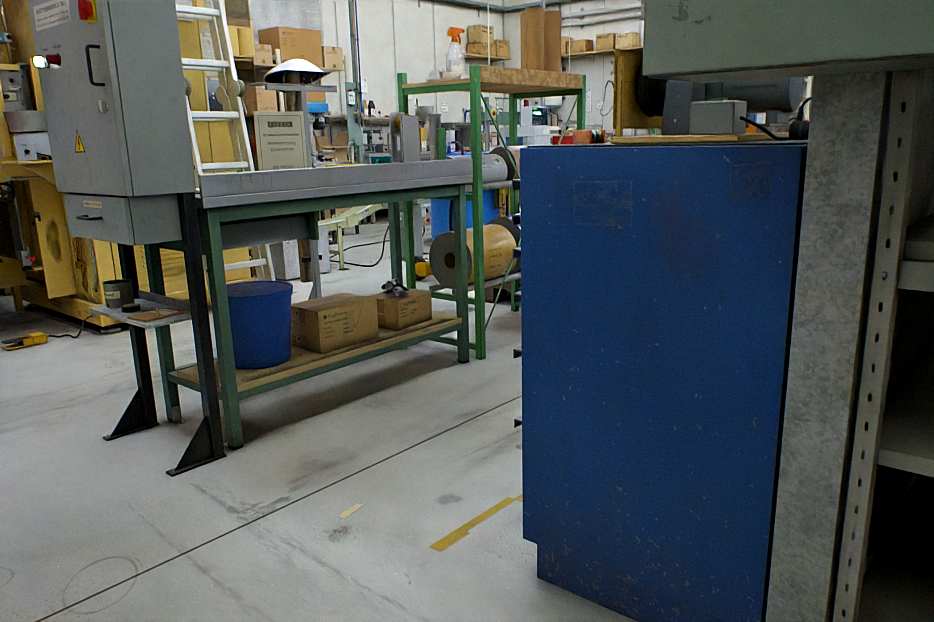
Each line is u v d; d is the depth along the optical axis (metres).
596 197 1.417
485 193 5.106
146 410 2.687
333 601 1.659
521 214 1.542
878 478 1.517
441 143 3.124
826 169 1.132
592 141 1.528
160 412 2.859
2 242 4.129
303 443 2.533
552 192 1.481
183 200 2.202
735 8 0.959
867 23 0.865
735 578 1.388
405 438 2.554
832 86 1.103
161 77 2.096
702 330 1.331
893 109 1.067
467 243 3.439
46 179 3.837
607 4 10.335
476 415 2.748
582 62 10.775
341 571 1.775
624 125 1.514
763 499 1.320
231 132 4.196
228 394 2.438
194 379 2.577
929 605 1.354
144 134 2.082
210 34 4.266
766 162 1.198
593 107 10.808
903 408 1.382
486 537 1.910
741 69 0.989
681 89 1.464
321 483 2.234
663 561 1.487
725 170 1.244
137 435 2.637
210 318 4.375
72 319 4.440
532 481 1.675
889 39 0.854
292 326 2.909
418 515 2.030
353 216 5.936
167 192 2.158
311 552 1.860
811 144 1.139
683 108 1.462
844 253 1.140
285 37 7.975
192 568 1.801
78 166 2.237
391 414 2.779
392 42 9.842
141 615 1.624
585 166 1.419
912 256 1.124
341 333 2.868
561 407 1.577
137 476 2.310
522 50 3.738
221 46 4.091
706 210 1.280
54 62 2.162
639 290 1.398
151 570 1.796
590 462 1.557
